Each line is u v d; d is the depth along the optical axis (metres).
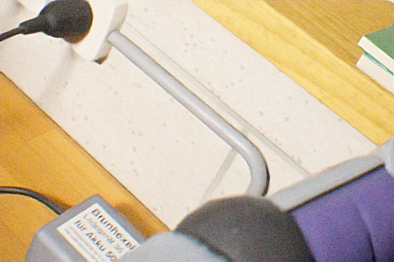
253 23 0.376
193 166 0.649
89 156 0.706
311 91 0.366
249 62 0.595
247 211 0.091
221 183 0.636
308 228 0.093
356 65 0.378
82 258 0.539
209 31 0.610
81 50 0.664
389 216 0.101
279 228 0.090
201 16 0.611
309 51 0.362
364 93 0.350
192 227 0.090
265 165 0.607
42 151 0.681
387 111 0.346
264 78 0.590
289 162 0.593
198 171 0.647
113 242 0.566
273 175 0.605
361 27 0.441
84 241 0.553
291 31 0.365
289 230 0.090
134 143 0.682
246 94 0.603
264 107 0.596
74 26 0.627
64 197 0.643
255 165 0.589
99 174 0.691
